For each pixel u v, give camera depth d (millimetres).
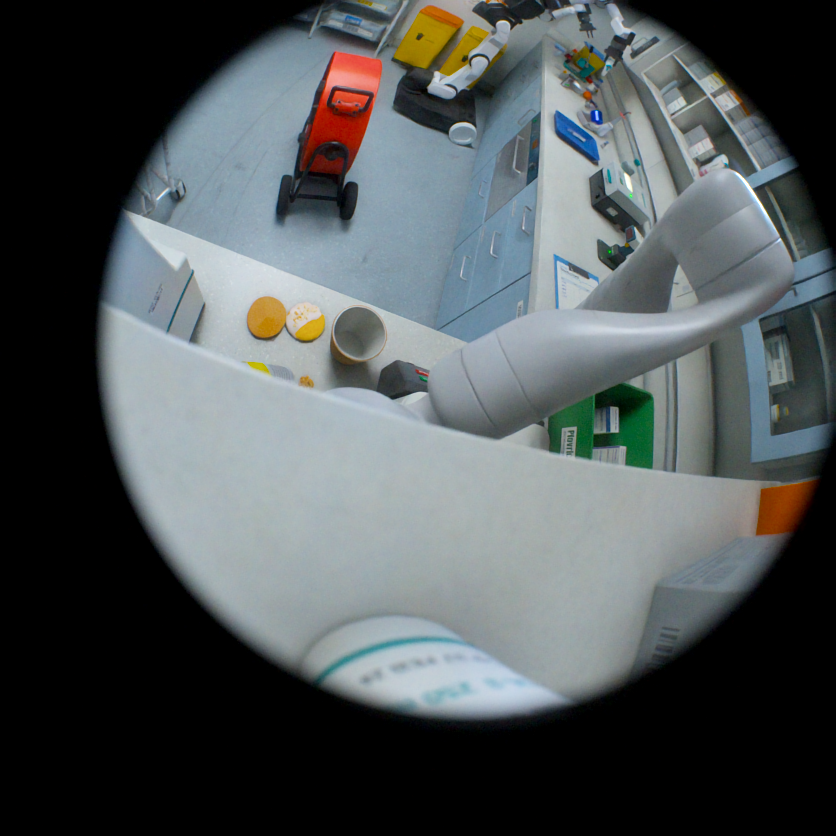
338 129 1179
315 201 1652
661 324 198
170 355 68
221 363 77
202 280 548
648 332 197
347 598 77
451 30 1919
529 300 1047
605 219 1392
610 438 1032
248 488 73
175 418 66
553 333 208
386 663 52
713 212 180
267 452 78
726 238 178
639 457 920
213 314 552
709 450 884
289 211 1561
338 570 79
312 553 76
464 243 1785
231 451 73
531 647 100
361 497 89
